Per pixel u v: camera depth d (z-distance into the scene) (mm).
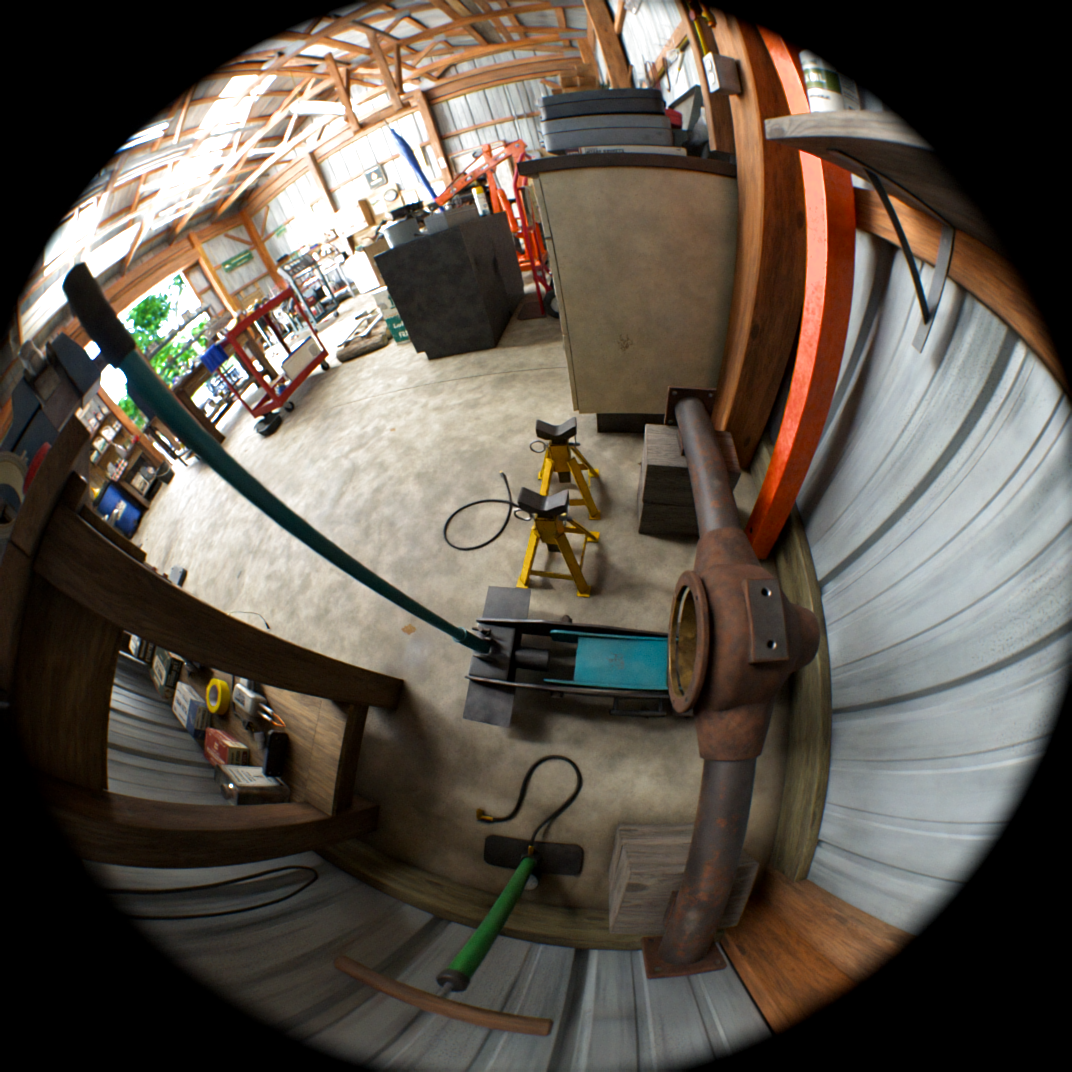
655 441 687
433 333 1594
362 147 2124
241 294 3598
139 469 2406
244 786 365
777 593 307
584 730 650
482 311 1456
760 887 297
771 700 296
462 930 296
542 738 658
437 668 795
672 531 848
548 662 691
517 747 656
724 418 801
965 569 142
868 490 382
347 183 2750
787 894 205
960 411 125
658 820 494
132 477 2417
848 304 258
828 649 474
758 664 287
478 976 161
